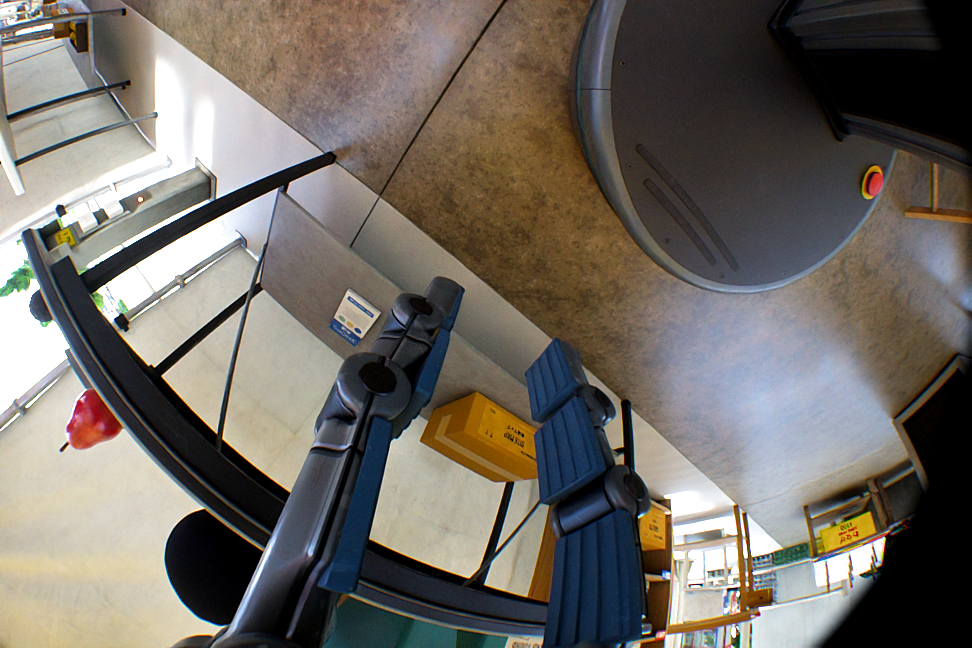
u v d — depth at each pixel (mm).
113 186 956
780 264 190
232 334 972
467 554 769
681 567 1343
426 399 53
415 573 221
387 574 211
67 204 767
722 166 201
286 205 631
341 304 712
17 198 630
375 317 676
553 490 53
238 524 184
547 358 97
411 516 819
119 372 218
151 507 462
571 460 54
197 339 700
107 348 223
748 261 218
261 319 1075
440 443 675
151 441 191
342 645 172
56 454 363
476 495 978
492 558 451
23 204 642
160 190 907
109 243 735
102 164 1011
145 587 279
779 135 144
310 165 665
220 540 191
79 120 1039
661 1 158
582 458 51
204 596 132
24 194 662
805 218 151
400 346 65
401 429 57
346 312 721
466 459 674
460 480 1003
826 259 141
